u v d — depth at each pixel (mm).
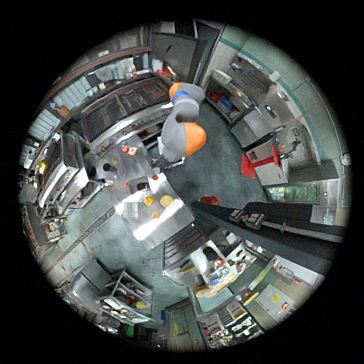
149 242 830
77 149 730
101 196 1322
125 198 824
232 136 2059
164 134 286
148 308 1101
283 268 1194
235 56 615
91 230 1180
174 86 321
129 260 1301
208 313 292
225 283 777
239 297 353
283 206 305
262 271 417
